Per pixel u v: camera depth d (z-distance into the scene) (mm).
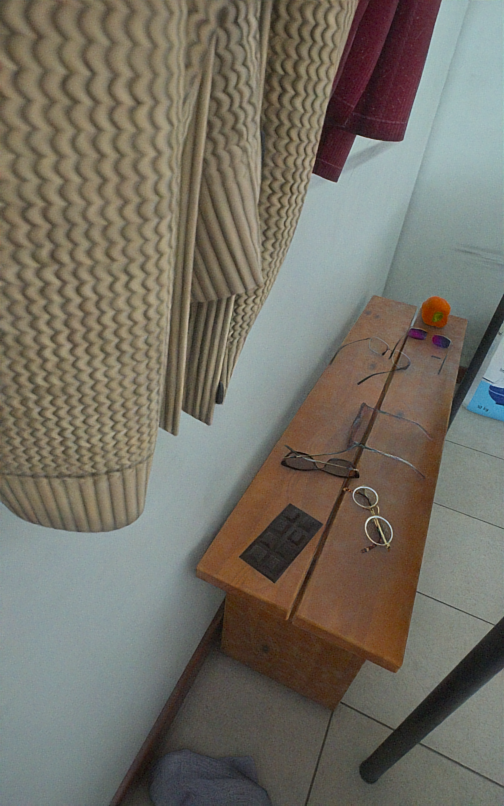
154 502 463
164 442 436
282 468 779
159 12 101
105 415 174
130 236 130
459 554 1219
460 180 1503
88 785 579
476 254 1606
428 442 870
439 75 1226
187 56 128
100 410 171
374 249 1231
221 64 152
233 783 699
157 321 157
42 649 361
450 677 541
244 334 274
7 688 334
